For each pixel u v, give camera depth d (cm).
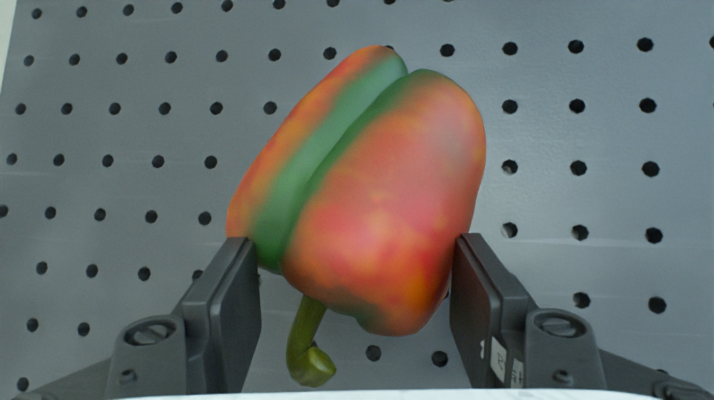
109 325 20.1
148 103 21.6
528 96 18.8
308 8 21.1
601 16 18.8
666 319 16.7
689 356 16.4
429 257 12.0
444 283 13.2
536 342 8.3
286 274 12.3
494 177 18.5
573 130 18.3
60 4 23.4
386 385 17.9
